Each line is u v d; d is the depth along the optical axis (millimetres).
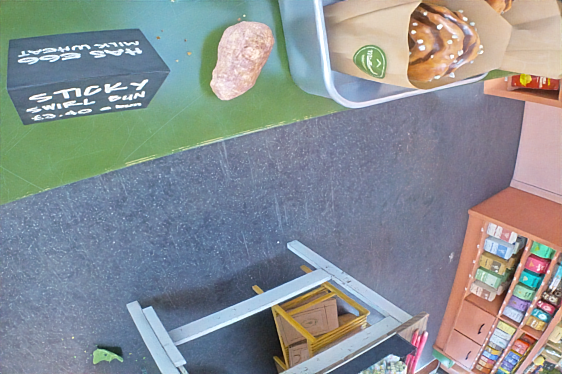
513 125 2451
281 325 1708
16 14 218
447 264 2795
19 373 1309
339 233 1927
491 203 2609
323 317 1762
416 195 2141
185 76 309
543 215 2366
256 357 2067
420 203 2200
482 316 2836
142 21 269
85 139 289
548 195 2545
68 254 1239
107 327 1452
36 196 1100
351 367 1020
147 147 320
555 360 2459
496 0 249
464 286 2942
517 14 276
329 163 1680
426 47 245
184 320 1654
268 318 1950
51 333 1323
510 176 2756
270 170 1533
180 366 1181
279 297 1427
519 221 2345
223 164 1411
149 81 238
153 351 1205
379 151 1815
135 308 1424
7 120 250
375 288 2369
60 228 1186
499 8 256
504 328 2730
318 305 1701
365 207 1943
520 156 2634
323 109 399
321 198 1750
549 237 2128
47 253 1195
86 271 1302
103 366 1528
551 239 2105
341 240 1961
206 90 325
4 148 257
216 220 1506
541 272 2304
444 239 2574
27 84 188
